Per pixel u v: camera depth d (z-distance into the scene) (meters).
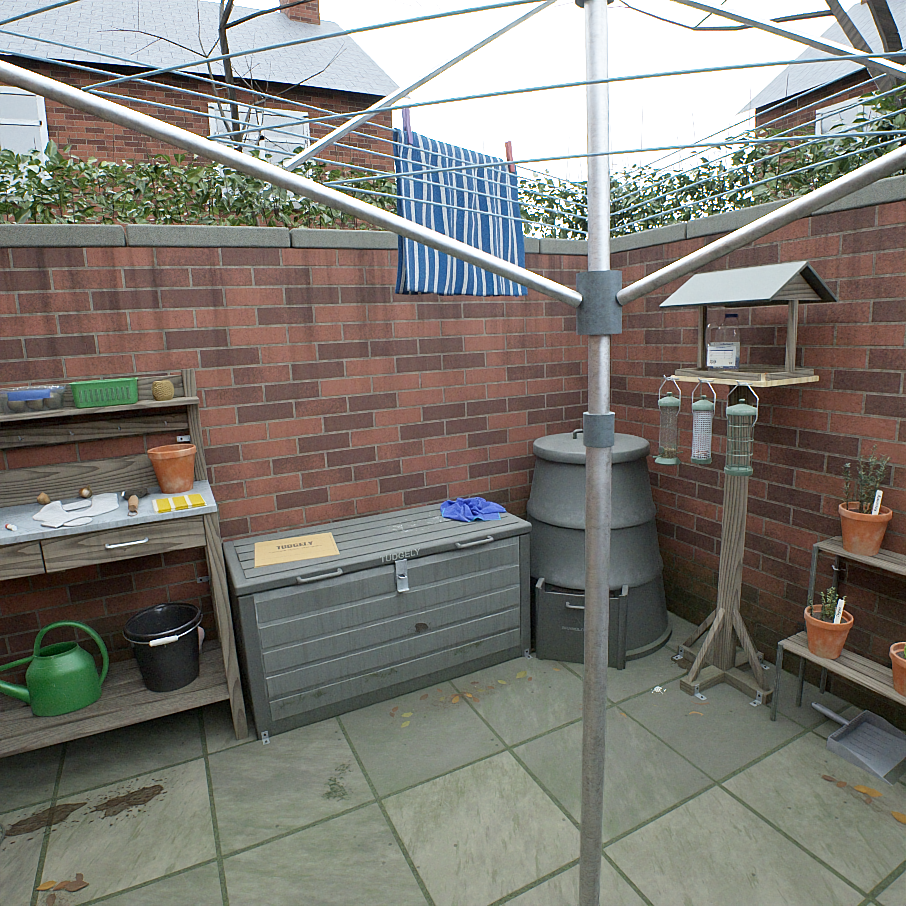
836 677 2.042
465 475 2.745
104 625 2.136
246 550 2.146
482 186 1.307
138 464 2.059
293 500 2.393
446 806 1.659
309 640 2.004
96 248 1.941
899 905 1.254
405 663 2.189
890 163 0.581
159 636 1.885
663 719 1.994
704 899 1.324
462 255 0.778
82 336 1.964
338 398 2.412
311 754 1.897
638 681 2.223
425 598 2.183
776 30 0.633
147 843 1.546
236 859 1.495
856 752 1.760
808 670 2.141
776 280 1.743
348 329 2.386
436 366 2.590
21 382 1.902
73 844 1.537
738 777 1.703
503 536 2.286
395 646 2.157
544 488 2.474
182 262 2.070
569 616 2.340
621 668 2.304
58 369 1.946
